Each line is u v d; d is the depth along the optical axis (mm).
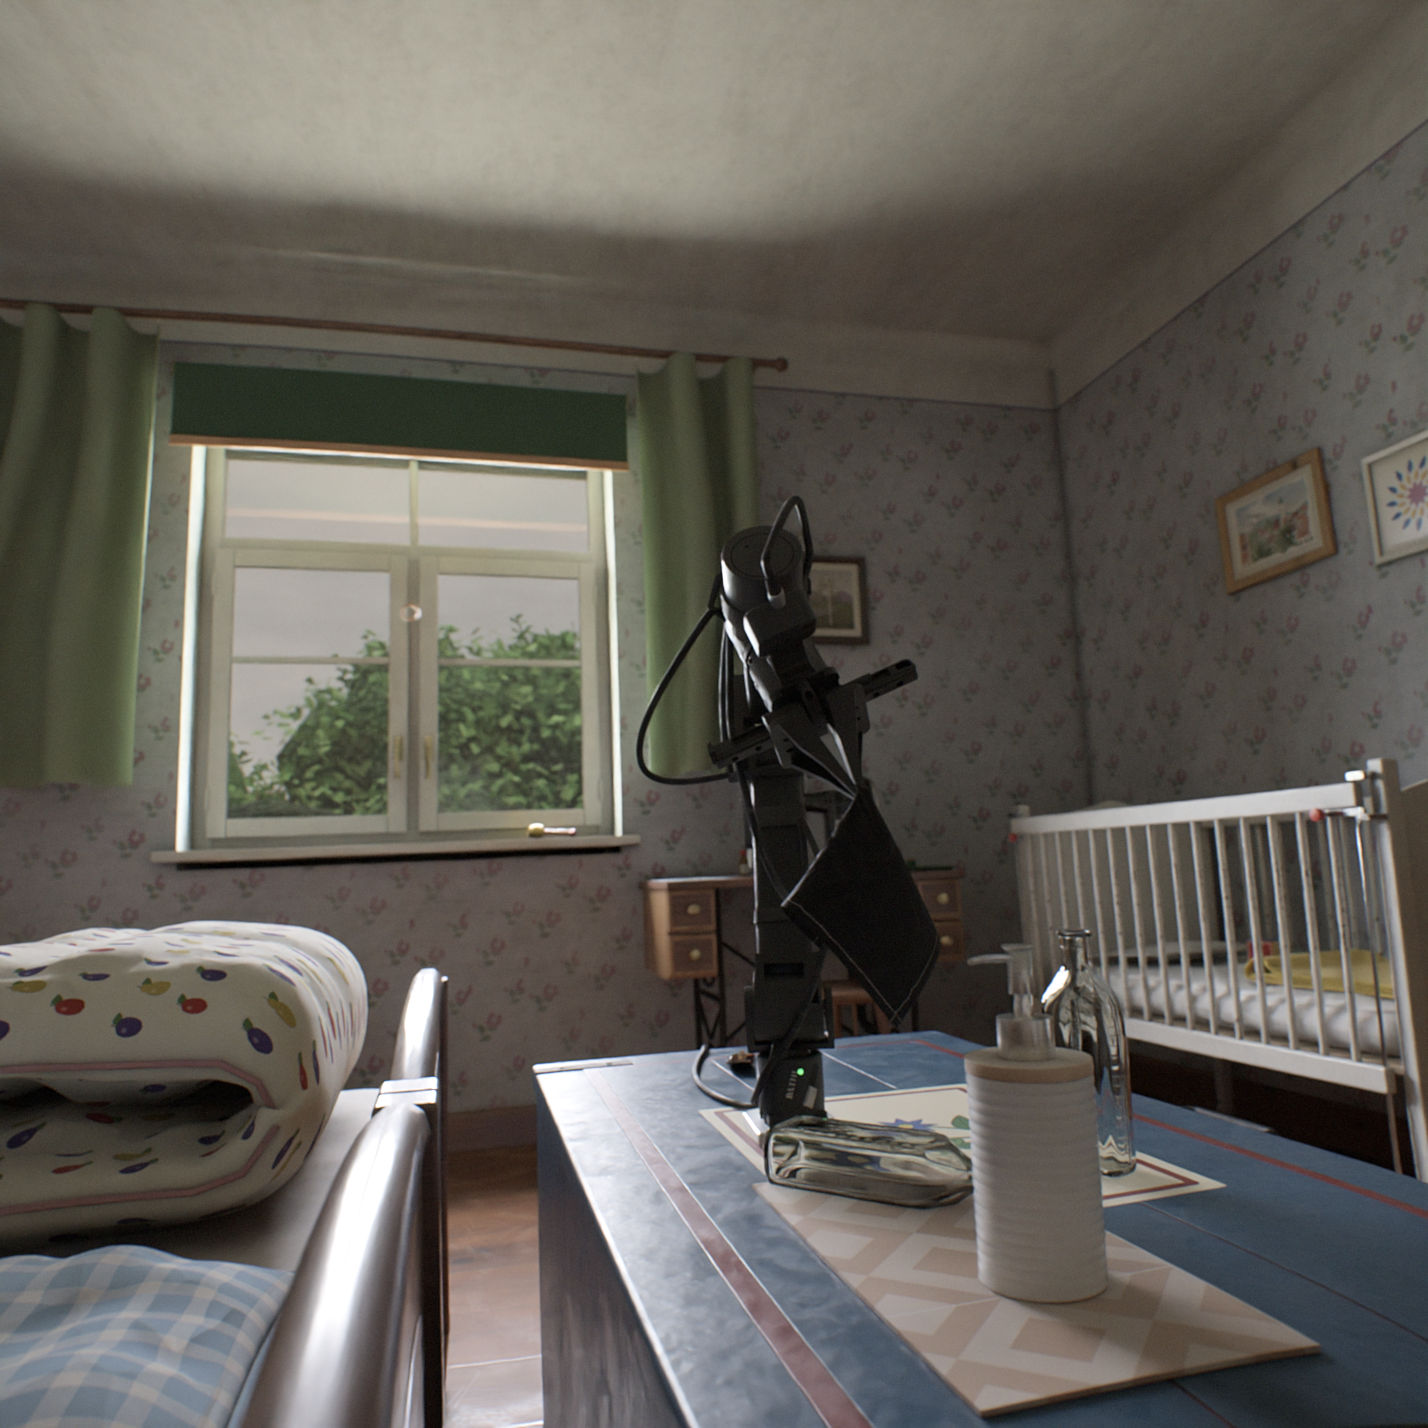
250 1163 870
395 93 2499
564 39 2358
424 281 3325
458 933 3099
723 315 3593
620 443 3360
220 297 3218
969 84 2545
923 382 3804
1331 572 2679
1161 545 3343
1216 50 2450
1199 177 2922
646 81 2504
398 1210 379
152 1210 851
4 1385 482
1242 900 2998
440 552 3436
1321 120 2665
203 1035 900
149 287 3167
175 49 2331
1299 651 2789
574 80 2490
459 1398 1541
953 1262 606
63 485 2926
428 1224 728
